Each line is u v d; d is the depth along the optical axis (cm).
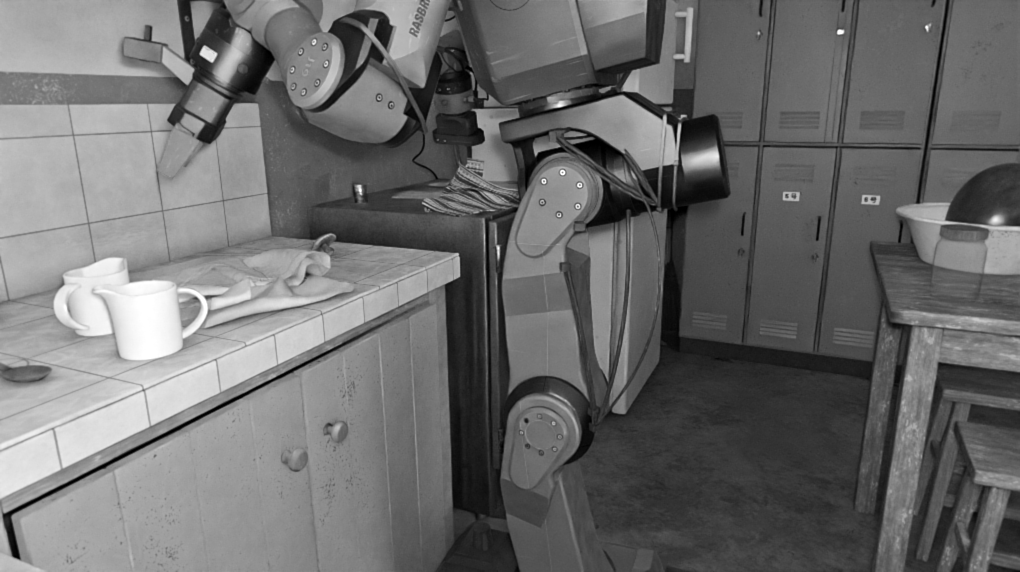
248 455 92.3
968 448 129.8
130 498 76.3
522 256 94.7
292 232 165.8
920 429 125.6
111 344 87.5
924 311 117.8
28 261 109.8
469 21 86.5
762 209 273.6
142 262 128.6
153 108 127.4
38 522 67.1
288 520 101.2
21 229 108.3
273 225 159.8
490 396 156.5
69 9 112.4
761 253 277.9
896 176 251.5
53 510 68.4
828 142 258.0
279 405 96.9
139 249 127.7
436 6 67.9
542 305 98.1
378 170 195.6
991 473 121.3
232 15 79.4
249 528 93.9
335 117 68.8
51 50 110.4
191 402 80.7
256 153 151.8
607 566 116.5
